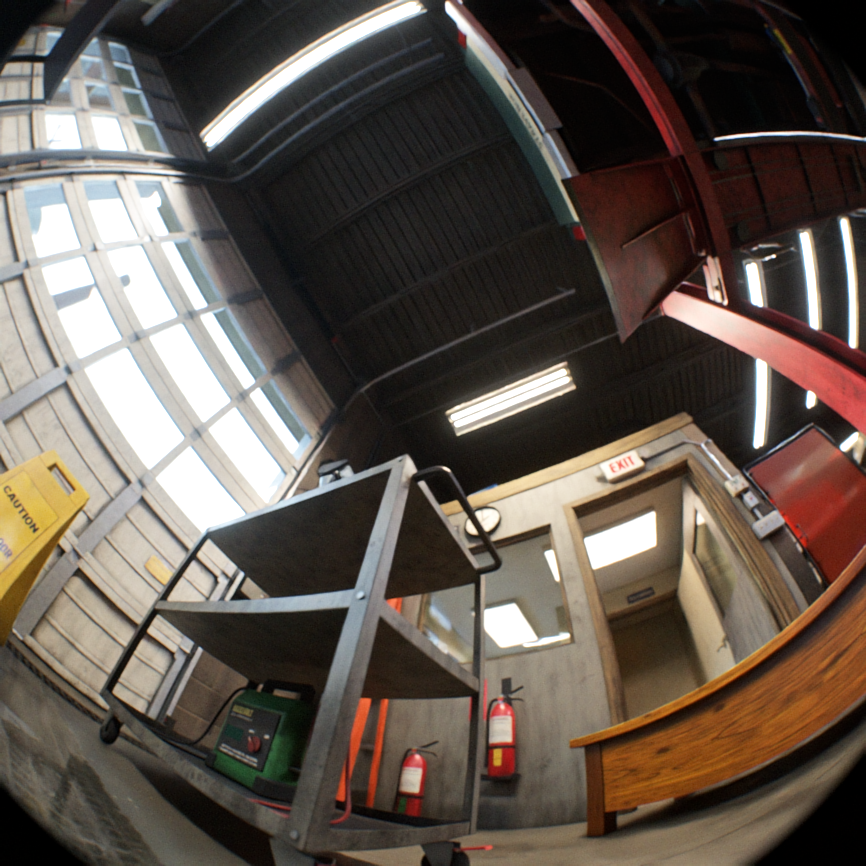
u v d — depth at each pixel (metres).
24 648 0.402
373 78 2.734
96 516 1.094
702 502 1.804
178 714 0.964
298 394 3.106
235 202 3.070
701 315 1.337
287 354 3.146
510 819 0.741
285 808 0.273
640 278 0.867
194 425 1.867
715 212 0.914
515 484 2.911
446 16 2.119
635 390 4.369
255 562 1.079
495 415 3.138
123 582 1.091
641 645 3.501
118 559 1.120
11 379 0.767
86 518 1.036
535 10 1.046
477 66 1.492
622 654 3.566
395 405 4.944
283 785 0.368
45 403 0.958
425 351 4.495
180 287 2.029
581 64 1.138
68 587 0.803
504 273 3.879
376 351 4.576
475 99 2.797
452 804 0.915
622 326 0.836
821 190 0.601
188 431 1.808
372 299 4.229
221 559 1.685
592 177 0.718
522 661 1.551
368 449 4.041
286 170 3.461
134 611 1.053
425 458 5.286
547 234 3.548
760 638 0.967
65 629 0.687
